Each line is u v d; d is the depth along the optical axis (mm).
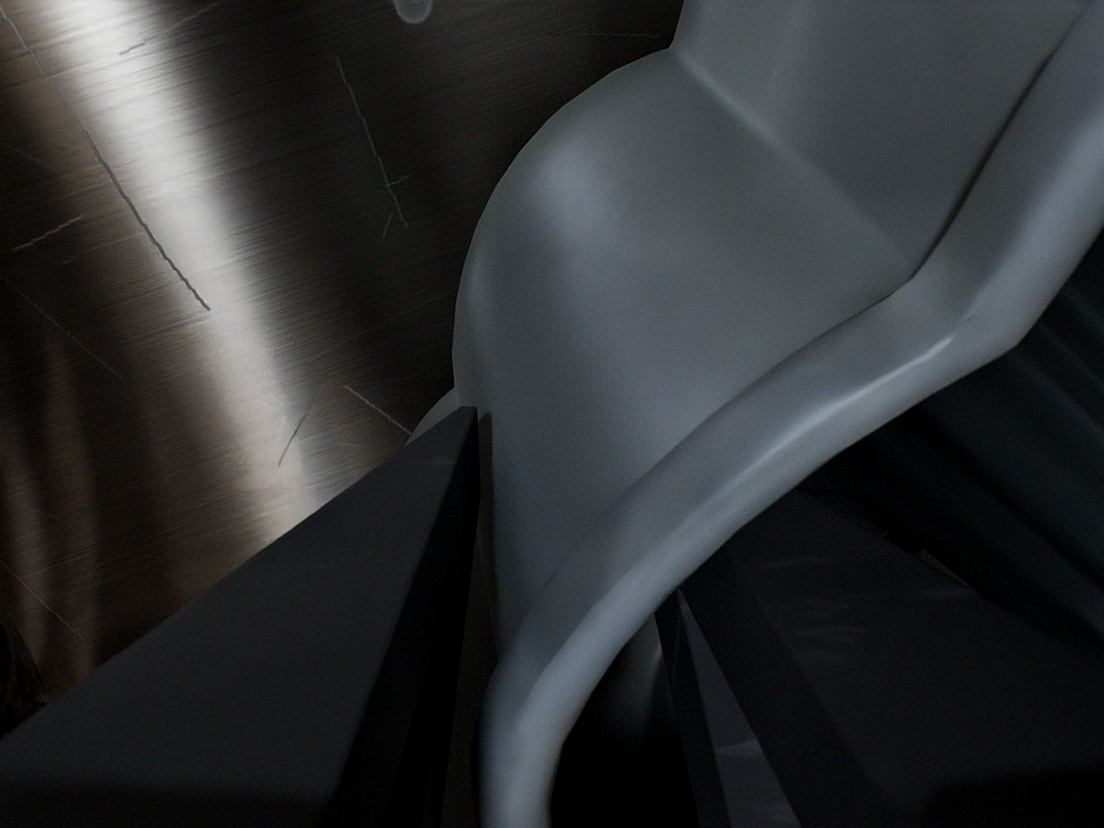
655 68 116
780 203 88
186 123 144
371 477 85
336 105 148
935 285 66
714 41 108
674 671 91
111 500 183
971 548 173
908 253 76
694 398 79
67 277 154
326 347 175
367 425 188
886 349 66
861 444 184
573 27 151
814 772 59
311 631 64
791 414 66
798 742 61
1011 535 163
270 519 197
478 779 86
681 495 69
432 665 84
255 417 180
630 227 97
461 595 94
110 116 140
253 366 173
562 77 155
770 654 65
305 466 191
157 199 150
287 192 155
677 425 79
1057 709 56
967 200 64
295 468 190
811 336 75
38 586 191
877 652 61
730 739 80
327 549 74
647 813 216
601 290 95
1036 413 157
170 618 65
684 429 78
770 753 66
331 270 166
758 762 79
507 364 106
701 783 84
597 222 102
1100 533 150
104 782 52
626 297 92
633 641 229
